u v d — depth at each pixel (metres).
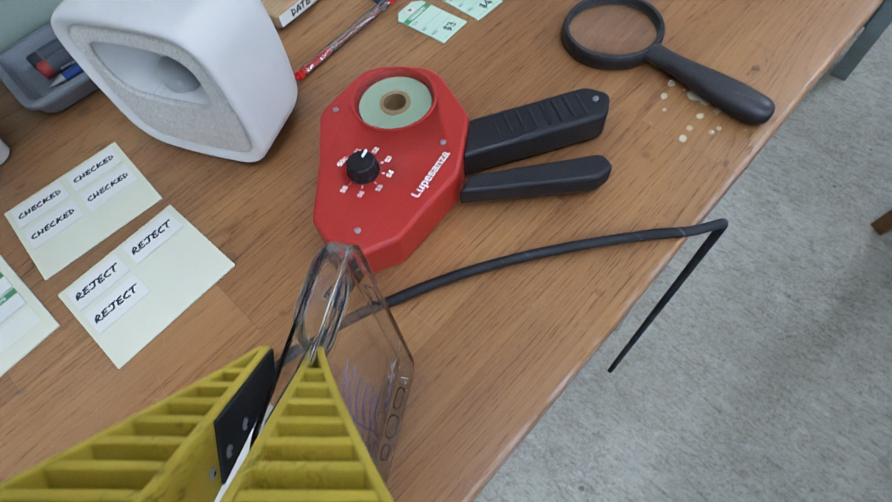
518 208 0.371
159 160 0.421
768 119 0.378
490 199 0.362
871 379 1.145
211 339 0.343
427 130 0.369
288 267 0.364
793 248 1.307
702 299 1.264
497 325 0.331
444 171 0.351
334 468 0.108
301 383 0.145
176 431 0.125
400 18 0.477
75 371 0.341
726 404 1.146
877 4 0.439
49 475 0.106
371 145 0.367
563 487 1.096
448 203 0.363
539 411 0.305
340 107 0.387
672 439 1.122
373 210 0.341
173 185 0.408
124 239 0.387
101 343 0.347
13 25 0.487
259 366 0.157
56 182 0.417
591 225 0.360
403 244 0.339
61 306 0.365
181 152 0.424
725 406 1.144
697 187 0.367
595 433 1.141
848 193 1.367
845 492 1.048
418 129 0.370
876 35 1.406
